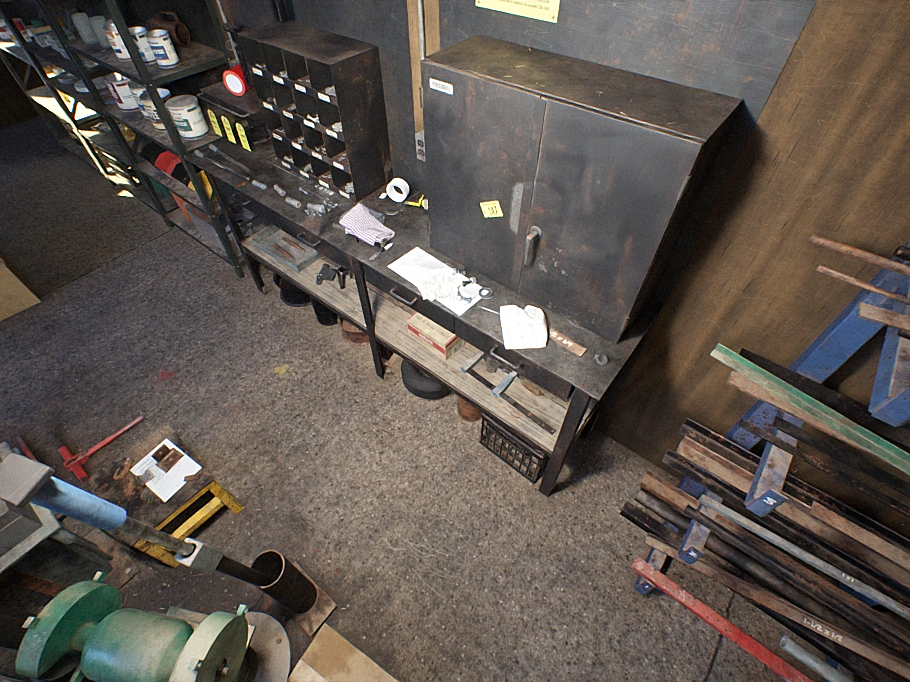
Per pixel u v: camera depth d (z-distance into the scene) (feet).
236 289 9.910
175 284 10.029
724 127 3.511
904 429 3.988
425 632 5.765
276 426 7.704
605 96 3.643
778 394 4.206
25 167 13.379
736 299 4.642
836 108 3.283
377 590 6.078
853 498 5.190
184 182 9.124
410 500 6.864
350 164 6.148
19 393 8.182
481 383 6.678
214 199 9.098
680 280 4.917
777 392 4.220
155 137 8.286
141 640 3.615
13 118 15.146
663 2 3.543
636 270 4.089
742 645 5.380
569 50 4.203
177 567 6.282
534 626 5.798
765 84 3.449
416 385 7.776
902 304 3.013
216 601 6.009
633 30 3.784
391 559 6.328
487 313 5.137
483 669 5.513
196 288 9.940
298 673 4.715
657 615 5.866
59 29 8.117
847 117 3.274
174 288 9.946
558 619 5.846
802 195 3.736
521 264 4.970
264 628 5.740
